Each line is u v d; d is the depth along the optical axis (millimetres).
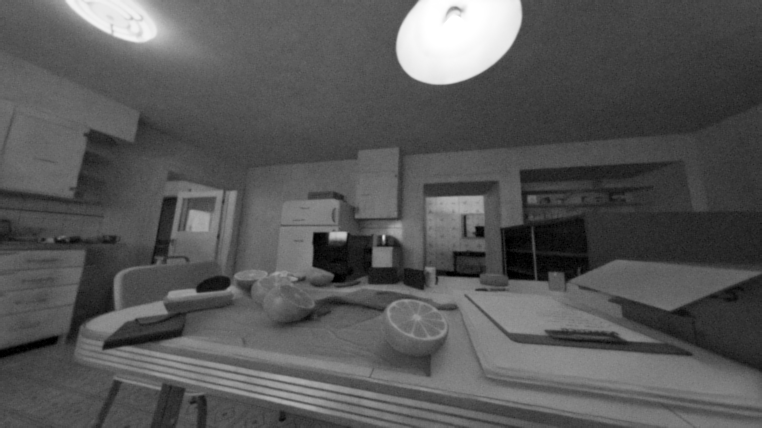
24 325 1384
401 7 1181
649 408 223
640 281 402
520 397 236
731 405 220
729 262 485
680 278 358
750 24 1238
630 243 1128
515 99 1910
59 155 1714
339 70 1622
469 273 4641
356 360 304
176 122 2383
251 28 1313
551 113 2102
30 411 949
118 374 686
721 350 336
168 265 882
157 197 2565
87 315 2041
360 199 2893
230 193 3625
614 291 411
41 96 1647
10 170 1515
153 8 1209
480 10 775
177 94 1922
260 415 949
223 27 1309
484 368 271
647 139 2503
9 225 1624
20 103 1556
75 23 1301
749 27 1255
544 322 412
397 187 2810
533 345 324
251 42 1405
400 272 1054
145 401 1019
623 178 3056
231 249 3494
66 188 1740
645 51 1420
